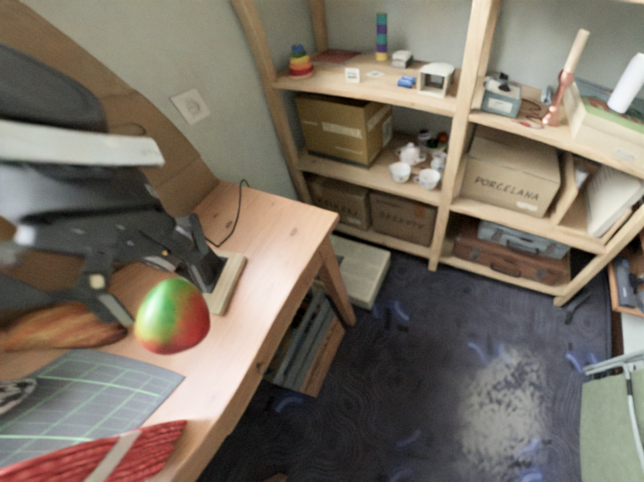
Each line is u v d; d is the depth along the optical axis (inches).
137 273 21.45
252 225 26.32
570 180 38.28
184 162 24.97
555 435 40.55
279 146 43.66
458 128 32.34
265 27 31.58
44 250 8.86
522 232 47.02
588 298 58.47
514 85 31.83
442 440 39.46
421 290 56.37
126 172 9.81
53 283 19.20
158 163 9.28
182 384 16.75
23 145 7.56
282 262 24.18
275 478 31.86
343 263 53.36
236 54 29.08
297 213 27.87
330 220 27.73
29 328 16.94
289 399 40.49
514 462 37.74
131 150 8.71
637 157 28.46
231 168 34.49
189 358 17.79
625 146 28.08
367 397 42.71
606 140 28.47
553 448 39.23
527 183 38.79
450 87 35.13
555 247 47.19
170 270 16.79
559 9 30.78
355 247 55.90
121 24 21.06
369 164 46.04
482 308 55.14
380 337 49.58
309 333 33.79
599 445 35.34
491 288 58.14
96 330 17.57
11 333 17.13
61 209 8.70
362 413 40.94
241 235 25.41
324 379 43.58
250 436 36.16
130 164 8.75
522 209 42.88
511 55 37.54
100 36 20.40
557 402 44.19
